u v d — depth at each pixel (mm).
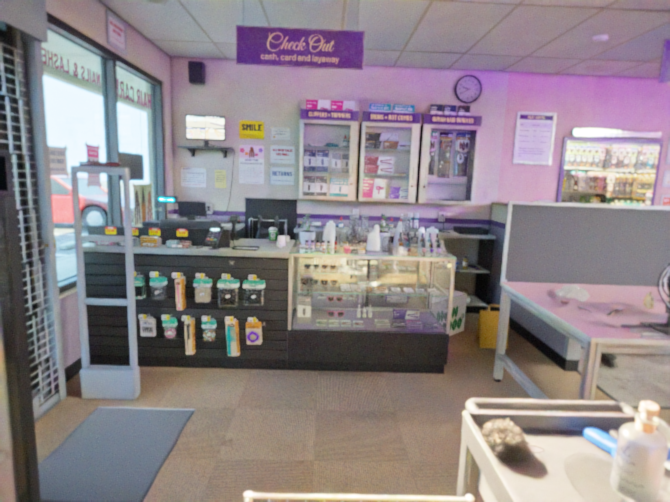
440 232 4865
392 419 2676
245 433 2475
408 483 2114
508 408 1151
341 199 4761
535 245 3133
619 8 3067
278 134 4913
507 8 3137
